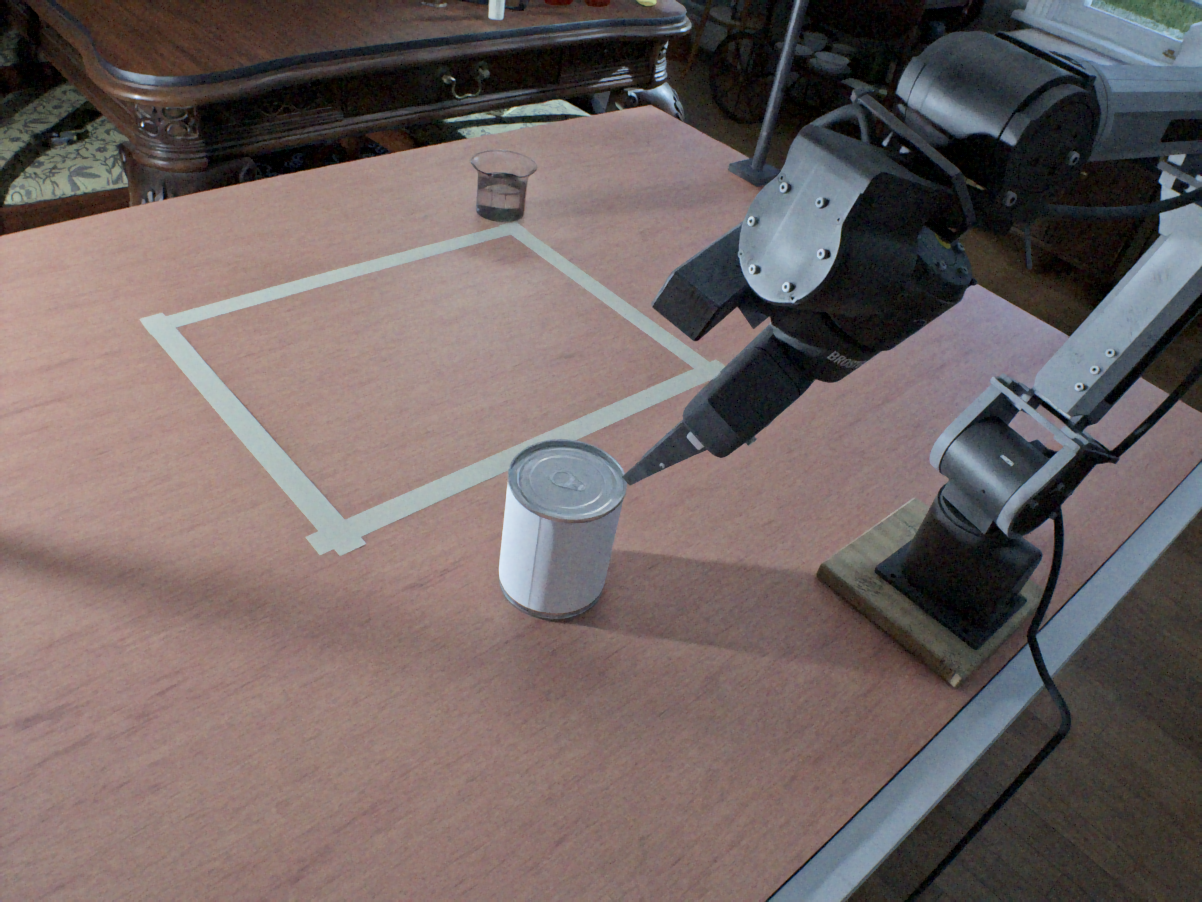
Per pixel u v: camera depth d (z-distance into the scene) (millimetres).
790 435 888
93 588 631
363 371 860
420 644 642
